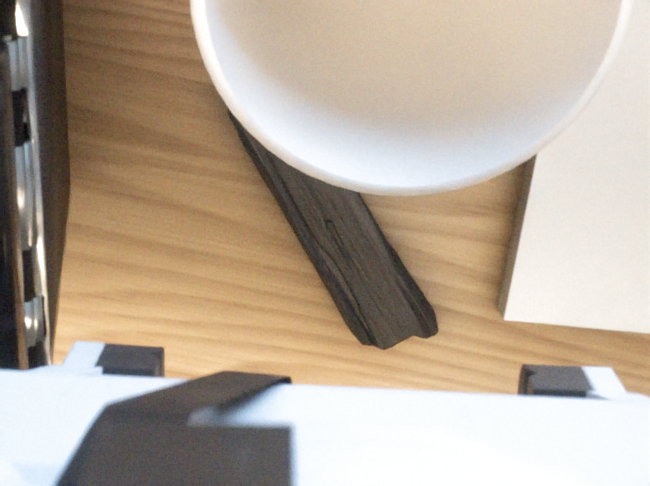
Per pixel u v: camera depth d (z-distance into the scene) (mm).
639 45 406
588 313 432
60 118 366
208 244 425
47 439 193
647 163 418
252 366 438
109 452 111
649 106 413
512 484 112
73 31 401
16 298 273
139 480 106
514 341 442
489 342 442
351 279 420
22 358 279
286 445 113
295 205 412
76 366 252
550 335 443
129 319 430
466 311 438
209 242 424
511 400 215
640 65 408
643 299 432
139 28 402
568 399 219
